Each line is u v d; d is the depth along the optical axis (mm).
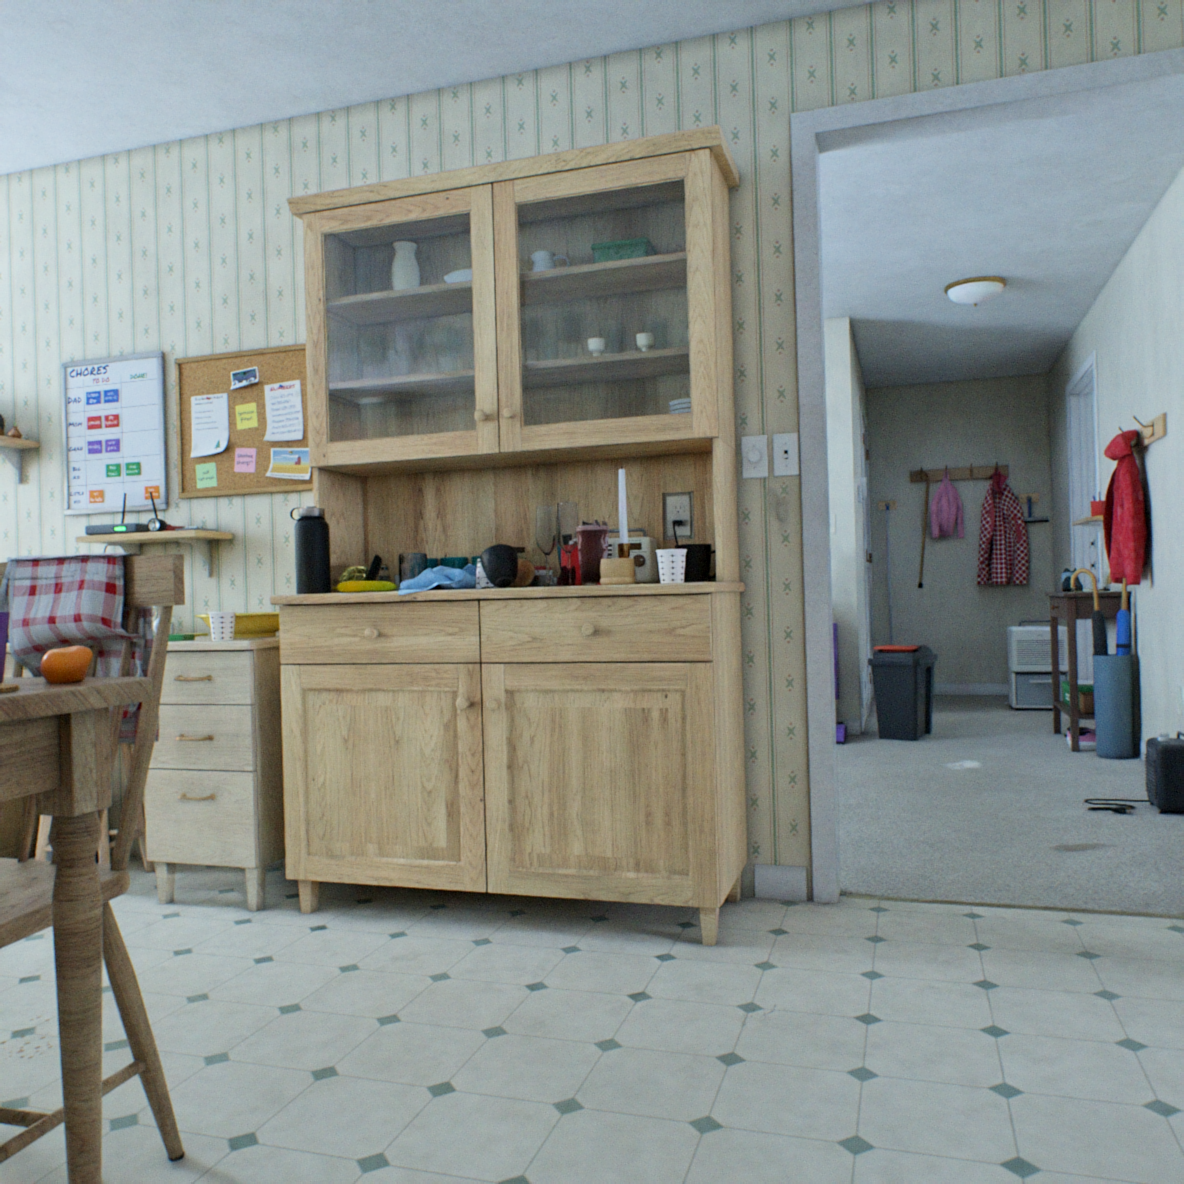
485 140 2956
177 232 3289
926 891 2738
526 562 2696
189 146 3273
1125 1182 1393
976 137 3437
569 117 2877
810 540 2669
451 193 2694
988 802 3824
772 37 2701
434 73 2917
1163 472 4135
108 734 1242
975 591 7505
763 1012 1985
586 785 2420
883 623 7706
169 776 2782
